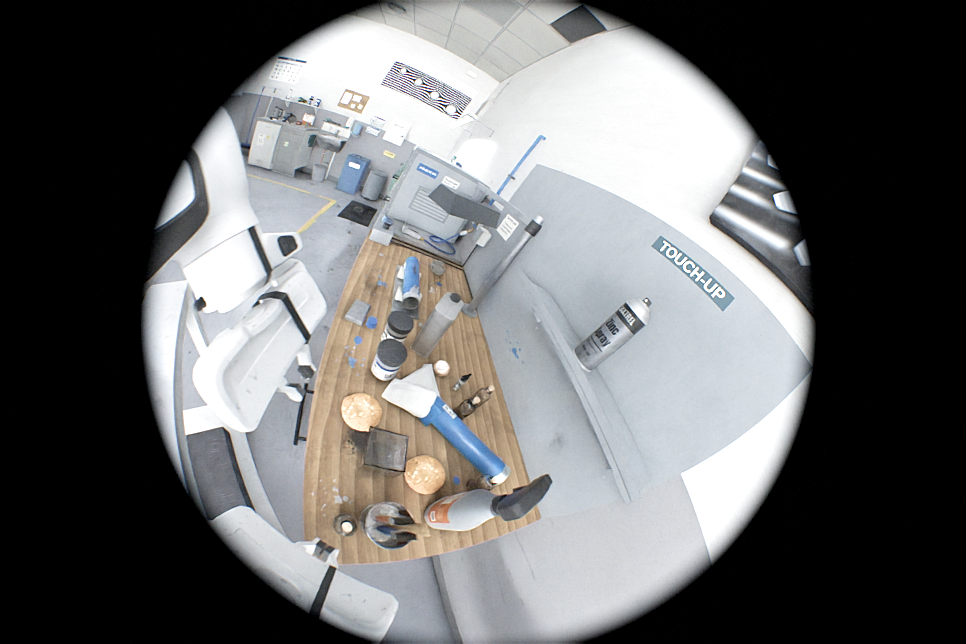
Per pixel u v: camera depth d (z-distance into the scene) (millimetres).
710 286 299
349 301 632
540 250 781
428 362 661
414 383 527
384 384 523
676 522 216
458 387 636
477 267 1156
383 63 1910
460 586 560
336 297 1693
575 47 891
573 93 818
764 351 184
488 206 940
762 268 201
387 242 968
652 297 415
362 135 2821
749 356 210
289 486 669
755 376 191
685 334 335
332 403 408
